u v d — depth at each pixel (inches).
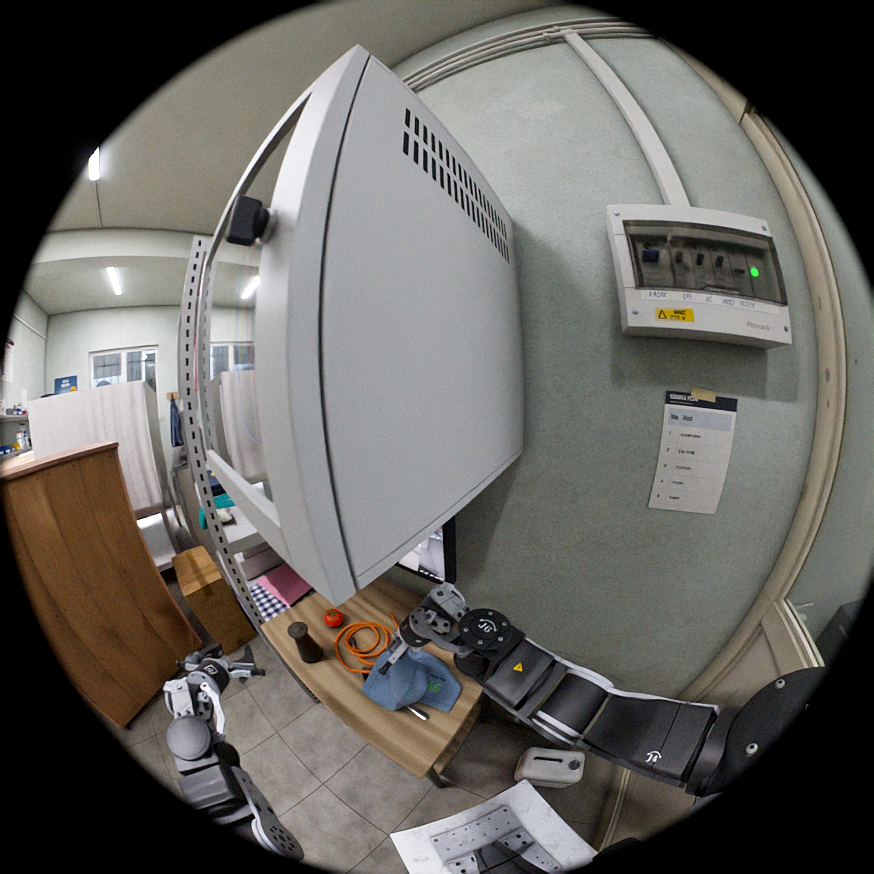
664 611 13.49
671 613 13.11
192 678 5.25
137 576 19.50
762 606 7.03
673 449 12.73
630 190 9.91
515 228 15.35
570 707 5.35
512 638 8.85
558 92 8.26
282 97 13.91
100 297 34.41
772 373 7.52
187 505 58.41
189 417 17.13
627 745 2.51
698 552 11.97
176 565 32.65
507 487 19.91
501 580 21.72
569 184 12.10
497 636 8.88
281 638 18.31
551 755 14.26
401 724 11.55
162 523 60.52
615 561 15.84
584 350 15.07
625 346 13.53
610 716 4.33
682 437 12.28
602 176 10.56
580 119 8.97
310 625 21.07
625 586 15.46
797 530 5.95
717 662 8.98
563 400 16.50
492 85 10.53
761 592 7.84
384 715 12.24
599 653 17.00
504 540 20.85
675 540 13.07
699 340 10.56
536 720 5.51
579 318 14.77
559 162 11.73
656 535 13.92
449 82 12.17
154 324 73.81
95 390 23.89
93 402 23.63
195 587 29.18
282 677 30.06
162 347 81.53
